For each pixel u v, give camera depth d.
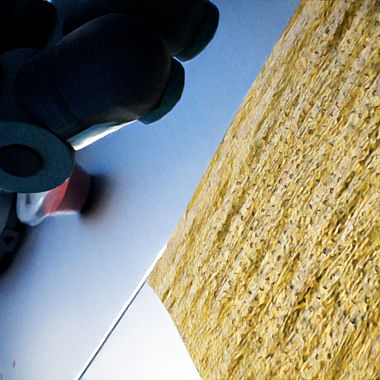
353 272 0.303
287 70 0.384
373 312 0.286
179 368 0.396
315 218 0.333
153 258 0.455
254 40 0.431
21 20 0.095
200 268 0.398
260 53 0.421
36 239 0.639
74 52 0.080
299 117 0.365
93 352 0.486
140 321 0.446
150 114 0.084
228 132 0.415
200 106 0.462
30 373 0.563
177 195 0.453
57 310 0.556
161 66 0.081
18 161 0.086
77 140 0.085
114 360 0.458
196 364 0.374
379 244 0.295
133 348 0.443
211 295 0.382
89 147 0.599
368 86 0.329
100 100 0.080
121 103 0.080
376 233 0.298
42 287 0.595
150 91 0.080
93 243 0.537
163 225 0.457
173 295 0.412
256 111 0.397
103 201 0.544
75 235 0.569
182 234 0.424
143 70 0.079
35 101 0.082
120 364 0.451
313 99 0.360
